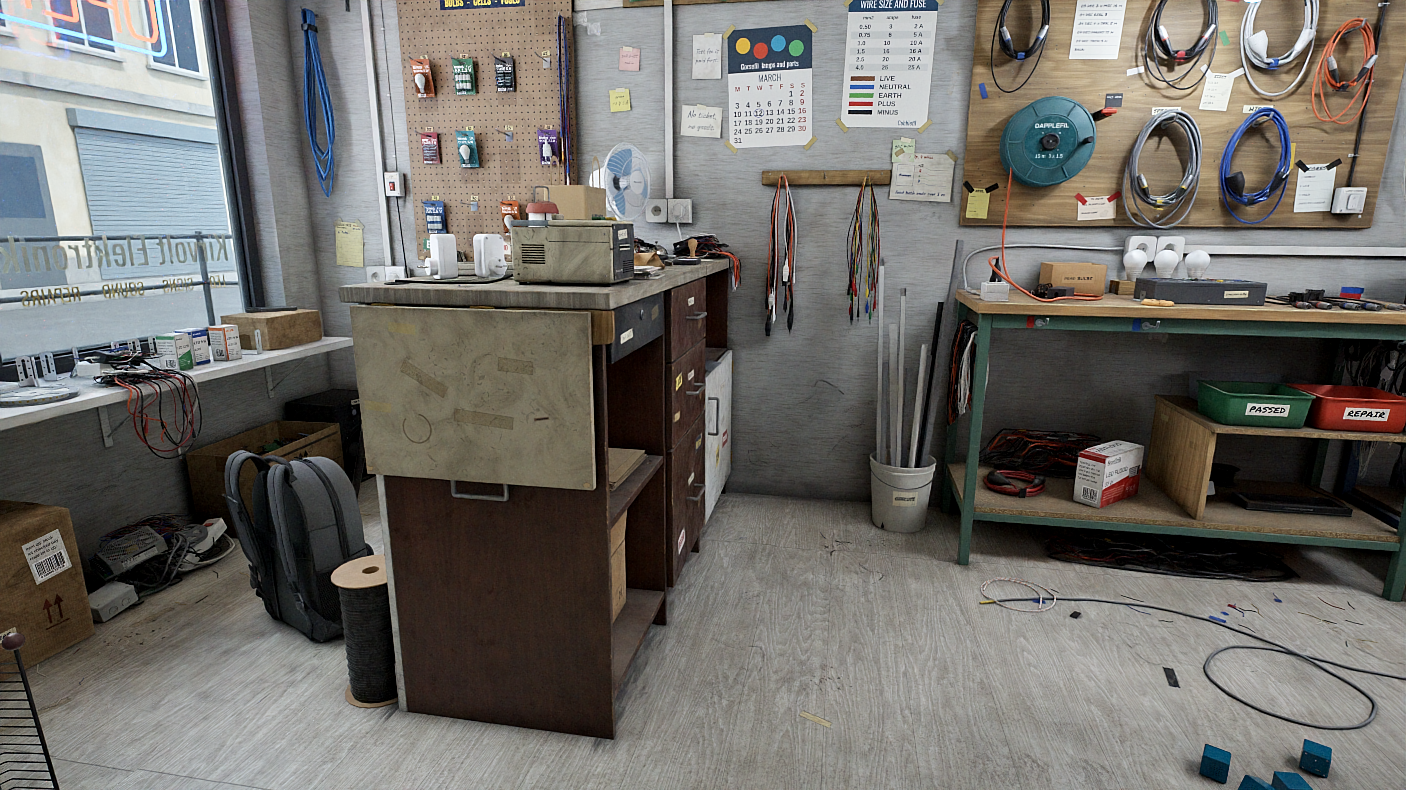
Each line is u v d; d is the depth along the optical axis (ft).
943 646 6.226
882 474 8.440
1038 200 8.238
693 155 8.873
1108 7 7.694
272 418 9.479
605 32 8.736
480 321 4.420
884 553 7.983
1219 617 6.720
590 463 4.500
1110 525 7.362
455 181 9.421
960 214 8.433
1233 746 5.049
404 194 9.631
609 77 8.846
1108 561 7.830
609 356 4.581
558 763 4.846
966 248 8.546
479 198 9.413
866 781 4.708
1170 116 7.643
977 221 8.403
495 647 5.073
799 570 7.577
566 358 4.373
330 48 9.397
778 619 6.633
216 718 5.261
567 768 4.802
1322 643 6.310
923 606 6.878
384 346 4.577
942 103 8.247
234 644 6.182
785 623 6.568
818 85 8.440
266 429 9.278
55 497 6.885
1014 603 6.944
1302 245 7.919
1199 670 5.913
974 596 7.070
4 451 6.445
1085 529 8.654
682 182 8.969
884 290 8.822
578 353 4.352
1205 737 5.136
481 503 4.834
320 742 5.026
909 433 9.157
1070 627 6.535
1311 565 7.770
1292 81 7.552
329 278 10.140
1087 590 7.202
